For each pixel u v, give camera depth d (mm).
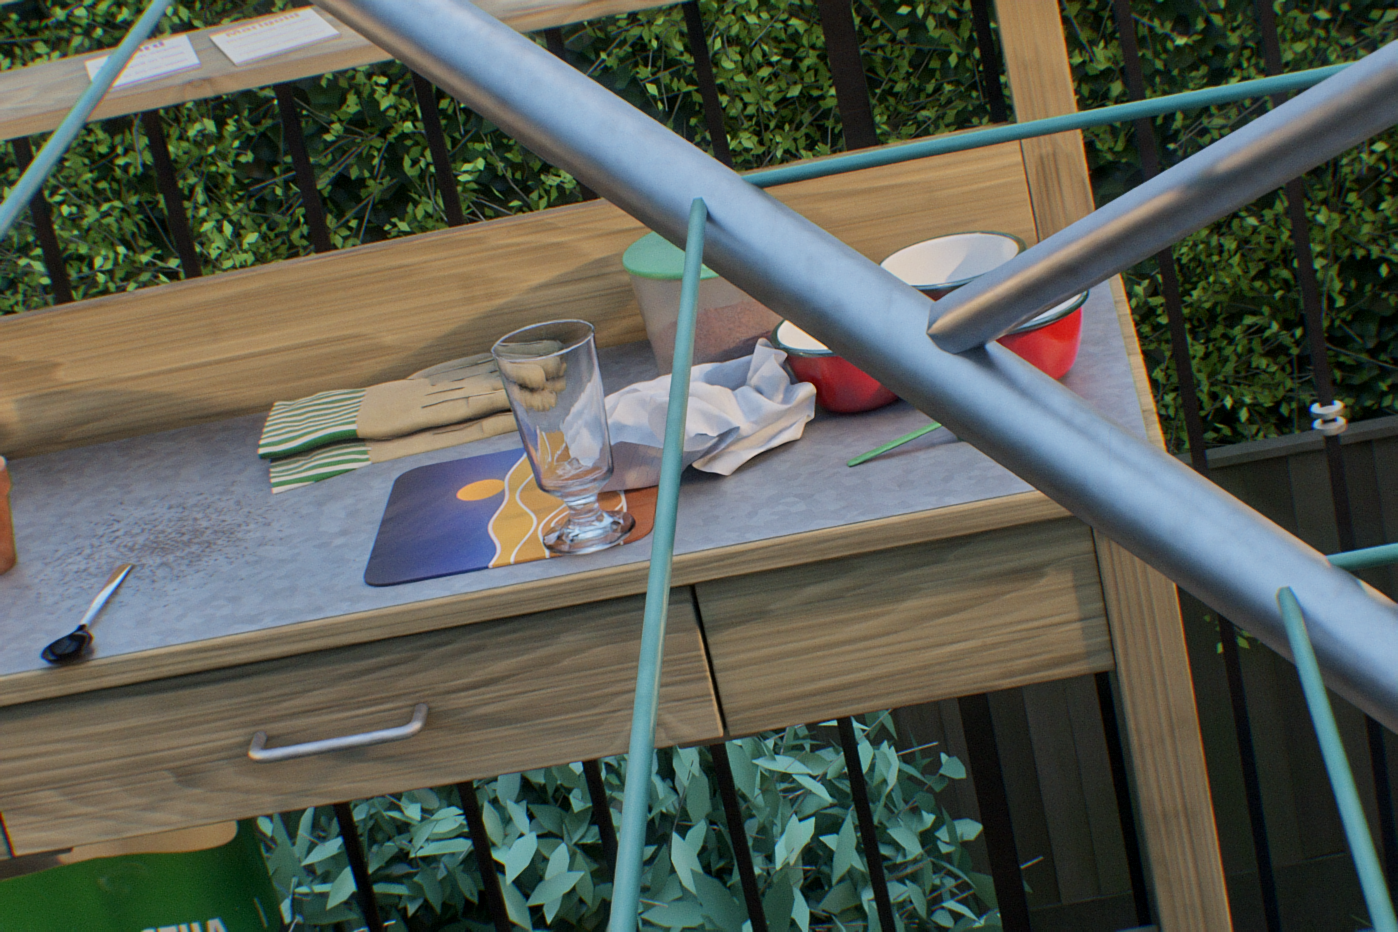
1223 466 7582
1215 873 2425
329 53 2566
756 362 2505
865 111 2774
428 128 2798
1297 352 7727
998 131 774
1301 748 7841
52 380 2803
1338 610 678
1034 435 719
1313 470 7580
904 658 2373
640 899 6438
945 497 2331
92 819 2439
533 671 2383
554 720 2397
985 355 732
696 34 2761
